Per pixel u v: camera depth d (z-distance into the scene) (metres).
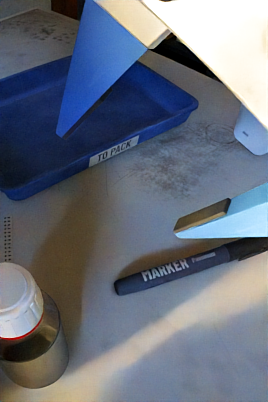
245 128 0.404
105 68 0.117
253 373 0.257
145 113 0.450
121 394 0.242
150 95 0.475
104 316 0.282
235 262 0.323
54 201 0.354
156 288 0.301
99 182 0.375
